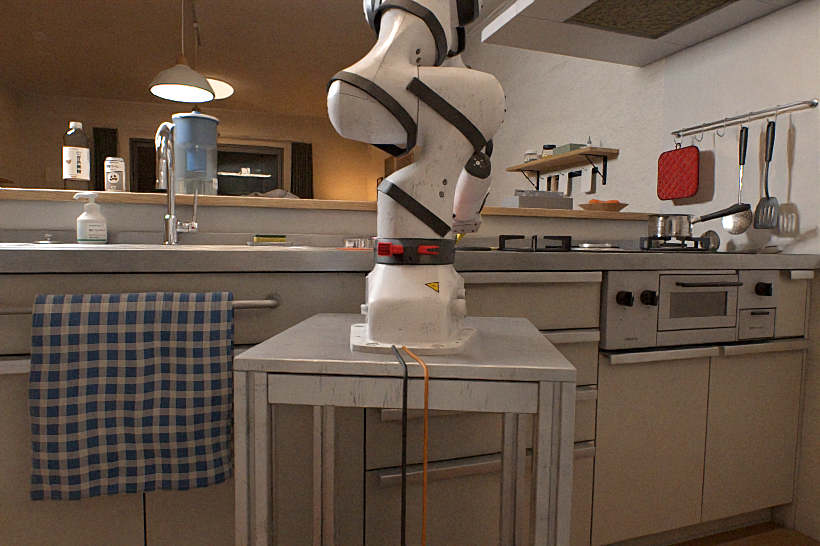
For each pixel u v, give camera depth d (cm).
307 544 108.6
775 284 145.5
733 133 177.2
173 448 91.1
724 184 180.8
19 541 91.4
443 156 71.2
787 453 154.8
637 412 134.9
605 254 124.9
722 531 156.7
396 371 58.5
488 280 114.7
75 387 85.7
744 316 142.3
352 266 105.0
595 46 195.5
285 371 59.6
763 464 151.7
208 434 93.4
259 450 60.4
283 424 105.5
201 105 590.6
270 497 61.7
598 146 233.9
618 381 132.2
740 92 174.5
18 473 90.8
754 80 169.6
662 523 140.2
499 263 115.7
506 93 326.9
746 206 149.7
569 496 57.8
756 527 159.5
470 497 120.5
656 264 130.1
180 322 91.2
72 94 548.2
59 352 84.5
